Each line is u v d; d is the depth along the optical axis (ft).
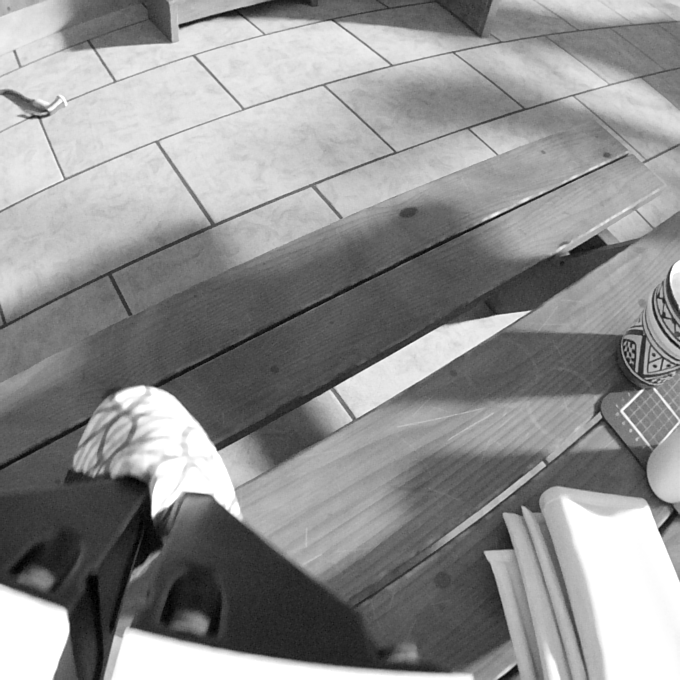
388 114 5.956
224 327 2.743
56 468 2.275
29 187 4.937
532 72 6.890
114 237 4.722
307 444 3.981
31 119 5.466
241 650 0.200
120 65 6.072
